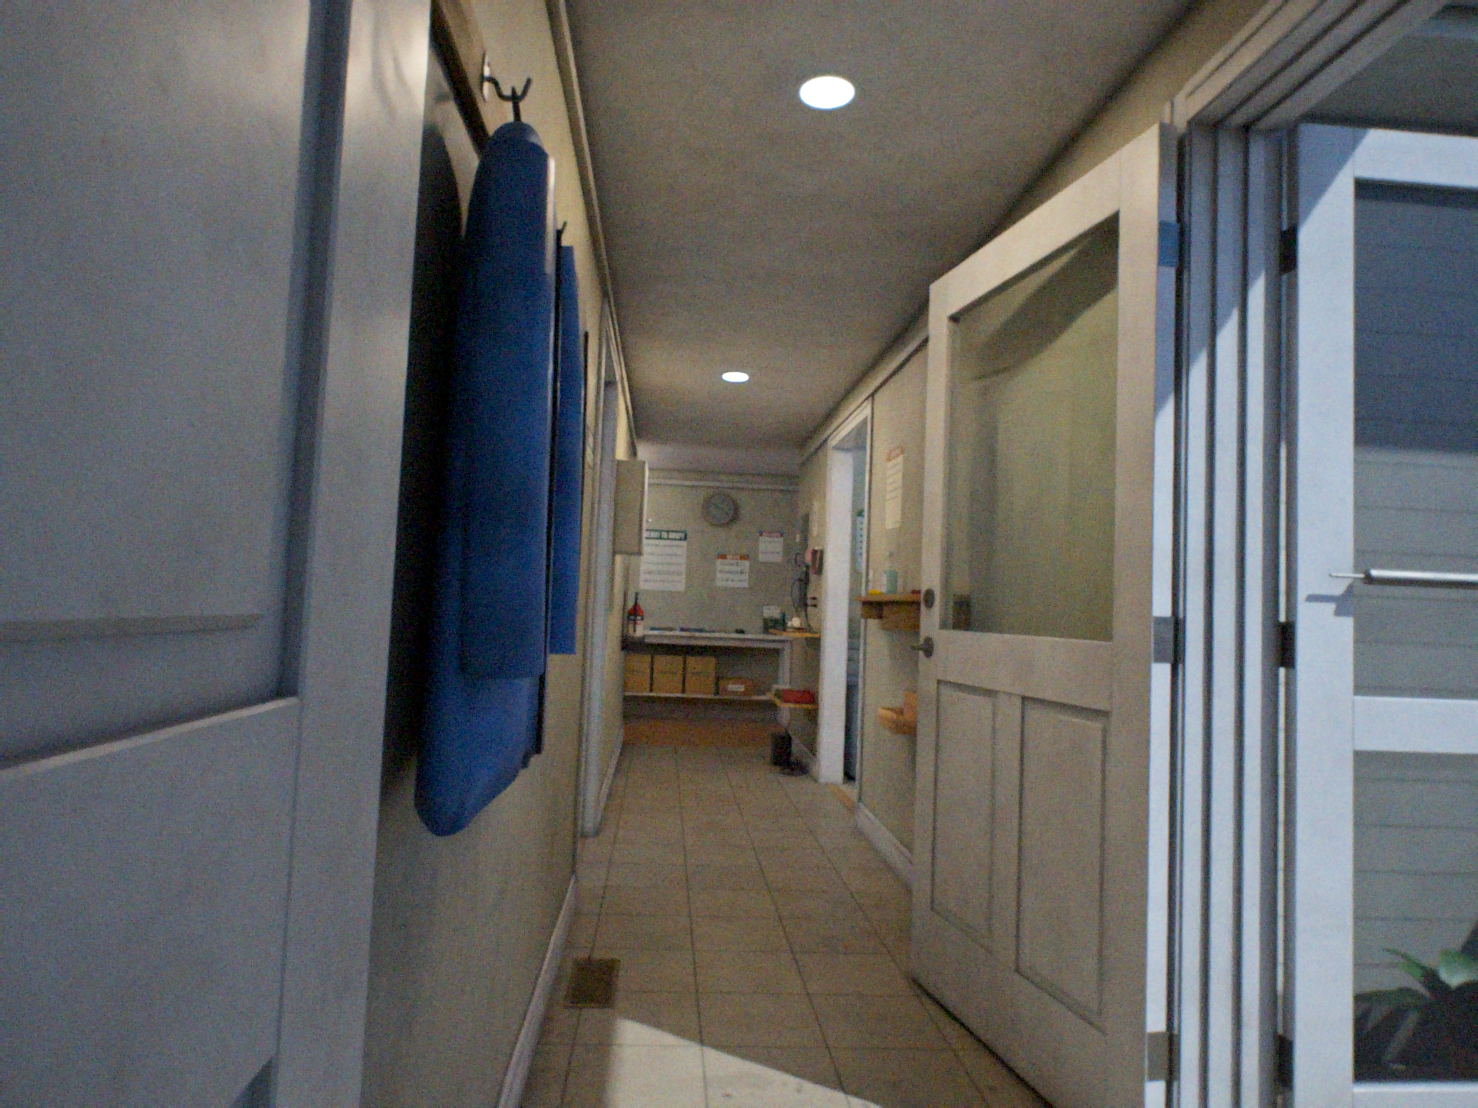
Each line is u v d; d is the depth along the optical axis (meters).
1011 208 2.810
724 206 2.883
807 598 6.432
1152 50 2.003
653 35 2.028
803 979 2.624
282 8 0.328
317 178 0.381
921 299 3.659
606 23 1.993
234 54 0.295
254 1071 0.340
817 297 3.688
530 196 0.937
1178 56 1.896
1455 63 2.169
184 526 0.278
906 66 2.103
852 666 6.332
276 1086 0.361
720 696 8.183
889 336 4.169
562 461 1.240
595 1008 2.381
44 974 0.219
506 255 0.896
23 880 0.210
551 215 0.955
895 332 4.105
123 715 0.261
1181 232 1.817
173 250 0.265
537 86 1.627
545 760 2.208
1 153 0.196
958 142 2.431
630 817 4.498
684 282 3.581
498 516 0.865
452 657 0.897
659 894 3.332
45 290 0.212
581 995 2.452
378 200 0.433
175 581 0.274
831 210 2.879
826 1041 2.253
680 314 3.980
